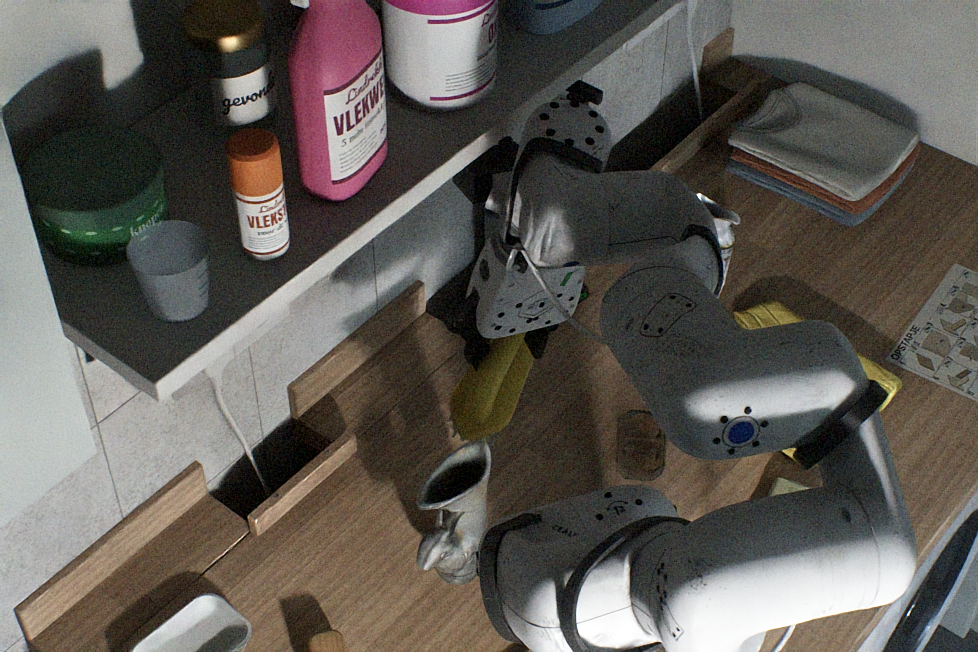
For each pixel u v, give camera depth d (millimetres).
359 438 1738
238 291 1186
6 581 1486
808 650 1543
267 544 1633
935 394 1789
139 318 1165
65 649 1540
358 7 1177
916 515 1664
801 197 2010
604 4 1467
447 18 1273
